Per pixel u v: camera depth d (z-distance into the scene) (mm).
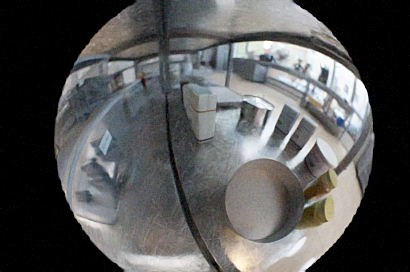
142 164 286
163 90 789
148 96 798
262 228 168
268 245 123
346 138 785
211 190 256
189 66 1919
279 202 220
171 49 1140
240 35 492
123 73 2356
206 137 369
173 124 465
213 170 305
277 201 224
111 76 1774
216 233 166
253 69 2498
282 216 184
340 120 744
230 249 130
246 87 2113
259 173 300
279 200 225
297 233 123
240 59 2788
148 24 166
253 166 297
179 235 151
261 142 416
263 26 234
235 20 245
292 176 235
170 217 184
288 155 367
